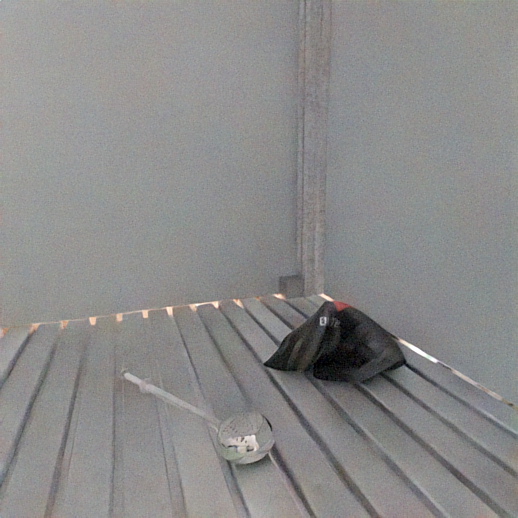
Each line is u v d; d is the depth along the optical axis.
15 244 0.564
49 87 0.538
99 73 0.556
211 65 0.609
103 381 0.428
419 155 0.466
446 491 0.275
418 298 0.490
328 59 0.635
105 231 0.605
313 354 0.433
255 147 0.663
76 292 0.609
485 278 0.395
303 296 0.719
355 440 0.329
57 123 0.551
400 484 0.282
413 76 0.464
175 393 0.403
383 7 0.503
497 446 0.320
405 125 0.484
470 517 0.254
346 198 0.627
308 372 0.446
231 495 0.275
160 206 0.627
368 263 0.586
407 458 0.308
